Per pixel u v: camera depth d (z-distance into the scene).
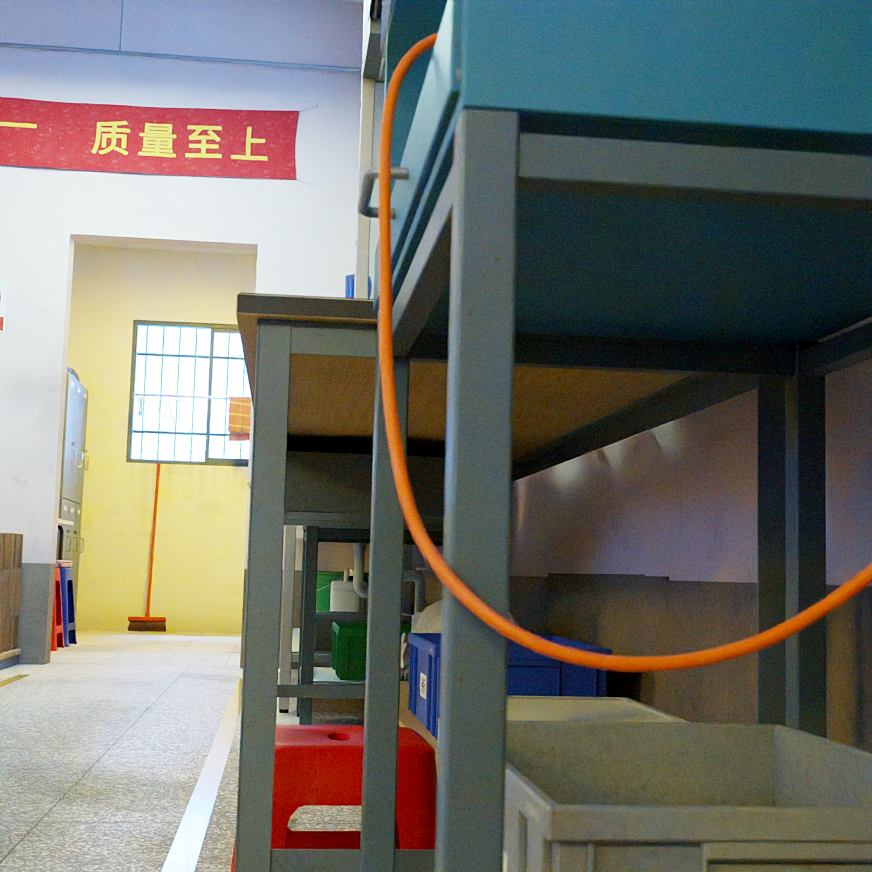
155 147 6.509
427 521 3.085
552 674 2.393
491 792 0.731
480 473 0.749
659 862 0.847
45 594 6.236
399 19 1.488
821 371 1.446
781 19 0.799
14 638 6.104
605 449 2.864
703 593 2.146
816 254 1.093
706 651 0.717
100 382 9.863
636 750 1.335
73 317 9.888
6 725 3.857
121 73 6.540
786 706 1.468
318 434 2.820
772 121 0.792
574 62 0.781
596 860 0.842
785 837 0.849
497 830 0.729
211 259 10.057
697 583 2.179
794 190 0.793
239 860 1.467
